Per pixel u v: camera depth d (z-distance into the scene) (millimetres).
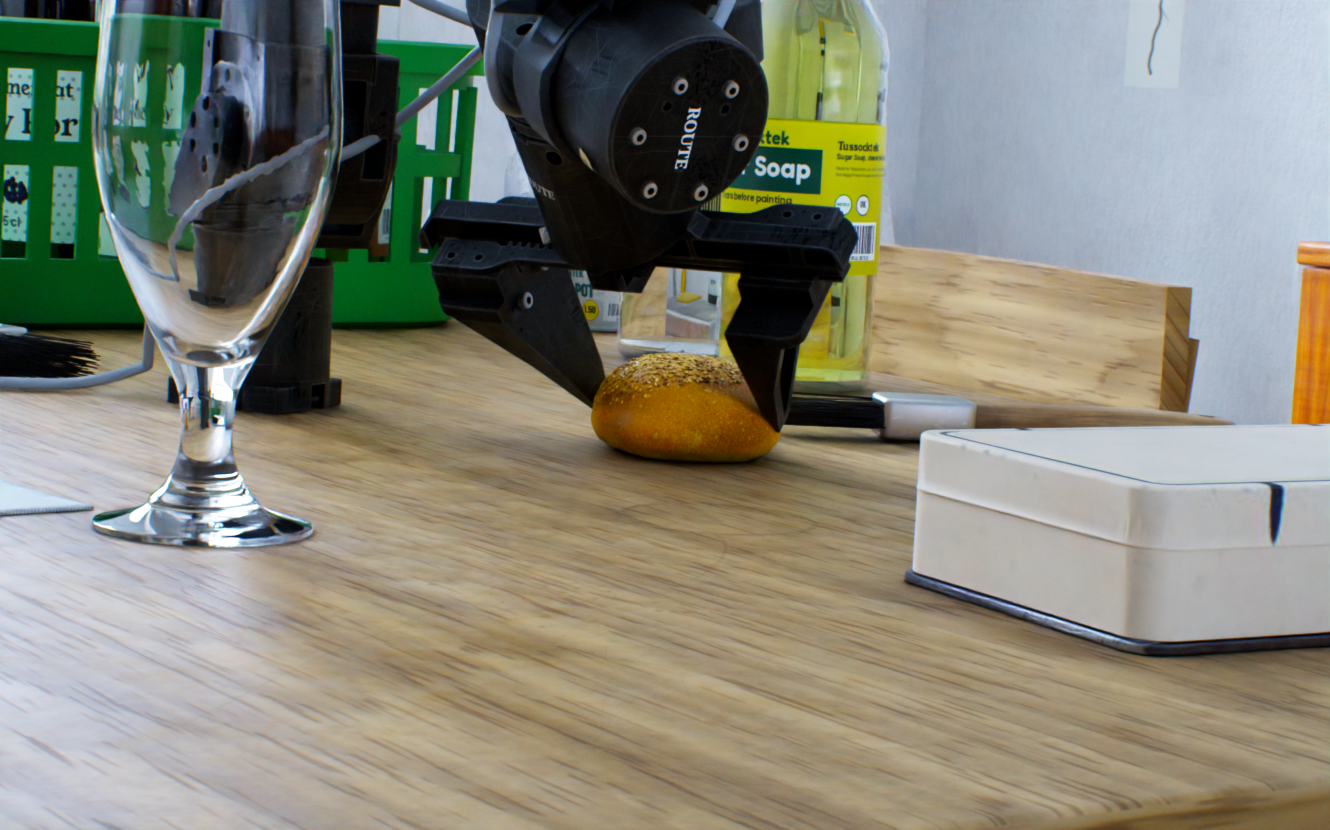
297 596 791
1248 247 3232
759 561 891
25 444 1055
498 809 577
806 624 792
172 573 815
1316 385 2549
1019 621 814
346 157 1164
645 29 947
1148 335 1564
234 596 786
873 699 700
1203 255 3290
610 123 939
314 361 1198
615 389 1118
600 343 1568
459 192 1606
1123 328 1585
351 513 939
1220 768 648
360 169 1176
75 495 944
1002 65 3574
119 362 1342
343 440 1115
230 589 795
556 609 793
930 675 733
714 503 1006
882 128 1377
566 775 608
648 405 1102
